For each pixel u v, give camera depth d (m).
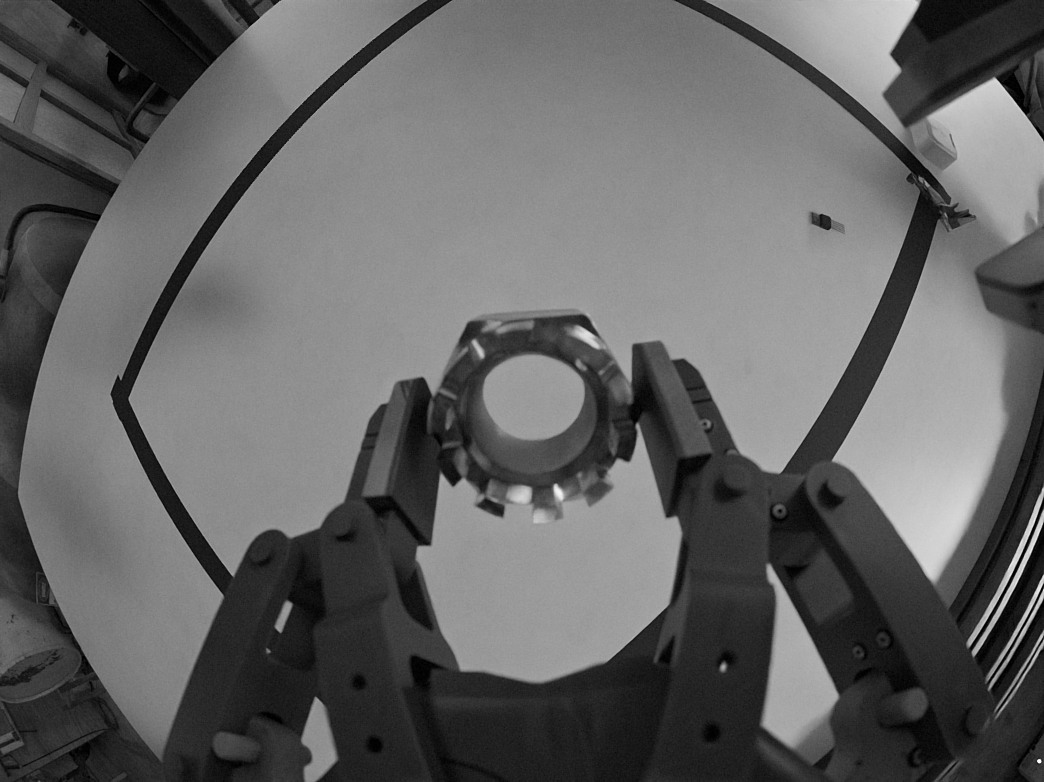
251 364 0.257
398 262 0.247
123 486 0.274
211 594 0.251
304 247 0.258
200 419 0.261
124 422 0.277
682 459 0.065
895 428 0.199
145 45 0.296
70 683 0.779
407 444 0.083
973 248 0.191
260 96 0.285
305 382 0.249
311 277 0.255
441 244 0.244
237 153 0.280
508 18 0.256
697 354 0.221
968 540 0.177
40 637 0.607
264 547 0.062
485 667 0.222
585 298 0.231
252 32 0.307
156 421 0.269
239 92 0.292
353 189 0.257
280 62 0.288
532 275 0.236
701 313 0.222
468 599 0.227
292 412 0.249
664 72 0.236
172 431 0.265
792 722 0.188
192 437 0.261
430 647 0.059
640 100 0.236
